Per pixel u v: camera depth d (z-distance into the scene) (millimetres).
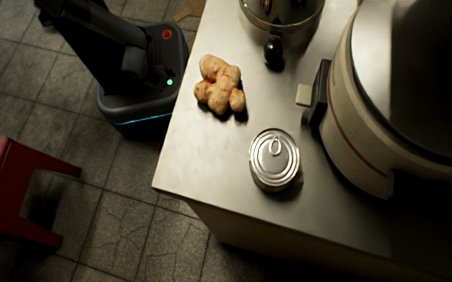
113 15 785
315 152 480
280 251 829
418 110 289
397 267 489
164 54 1310
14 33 1745
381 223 436
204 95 494
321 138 488
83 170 1411
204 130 507
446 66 292
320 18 552
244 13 543
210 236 1268
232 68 508
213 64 506
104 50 1053
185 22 1690
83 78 1600
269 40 523
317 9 513
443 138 282
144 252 1261
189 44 1633
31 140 1486
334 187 459
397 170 332
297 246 627
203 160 488
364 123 324
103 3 1103
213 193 468
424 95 289
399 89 297
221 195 466
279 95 521
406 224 433
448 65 292
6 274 1266
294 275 1193
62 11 698
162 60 1299
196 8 1717
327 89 410
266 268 1209
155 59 1302
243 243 952
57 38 1711
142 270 1237
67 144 1466
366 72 314
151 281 1219
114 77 1182
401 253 420
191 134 506
